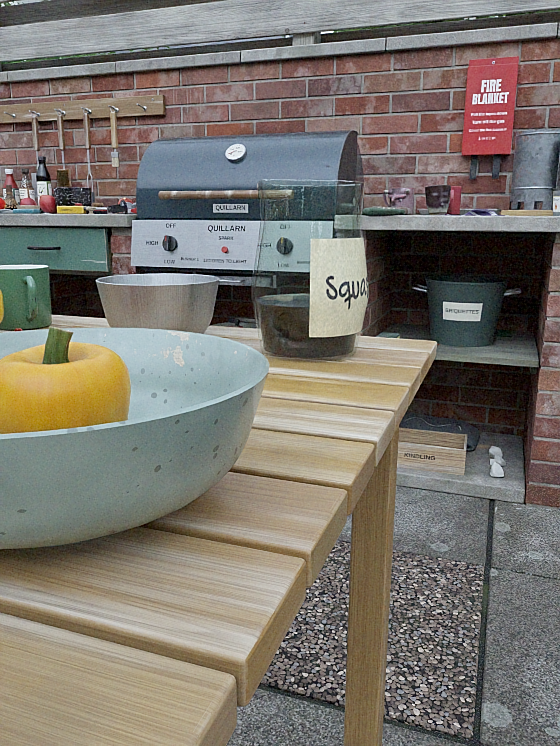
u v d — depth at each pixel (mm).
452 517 1909
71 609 243
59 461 224
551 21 2342
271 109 2533
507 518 1904
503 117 2219
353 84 2405
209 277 811
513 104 2199
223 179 2107
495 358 1934
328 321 639
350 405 516
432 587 1543
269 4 2559
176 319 721
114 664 213
